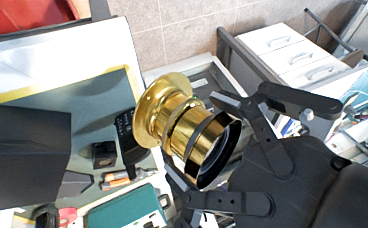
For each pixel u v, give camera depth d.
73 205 0.573
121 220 0.601
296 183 0.110
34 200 0.333
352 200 0.077
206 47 1.456
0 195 0.290
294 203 0.106
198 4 1.191
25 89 0.282
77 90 0.318
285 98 0.138
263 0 1.380
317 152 0.112
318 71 0.943
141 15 1.092
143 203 0.630
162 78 0.211
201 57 1.449
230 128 0.216
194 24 1.277
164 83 0.218
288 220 0.104
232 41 1.243
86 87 0.321
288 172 0.108
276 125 1.033
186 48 1.384
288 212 0.106
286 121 1.010
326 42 2.130
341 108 0.115
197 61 1.370
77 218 0.630
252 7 1.380
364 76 1.020
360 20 1.745
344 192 0.079
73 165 0.446
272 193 0.115
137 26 1.126
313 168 0.109
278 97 0.142
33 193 0.319
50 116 0.312
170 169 0.168
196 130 0.186
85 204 0.600
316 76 0.976
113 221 0.600
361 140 1.455
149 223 0.674
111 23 0.280
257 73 1.086
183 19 1.218
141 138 0.230
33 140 0.272
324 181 0.103
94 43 0.278
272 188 0.116
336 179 0.087
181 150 0.193
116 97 0.362
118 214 0.612
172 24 1.210
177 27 1.239
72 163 0.440
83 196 0.562
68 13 0.798
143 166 0.590
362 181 0.081
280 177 0.115
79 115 0.355
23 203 0.326
